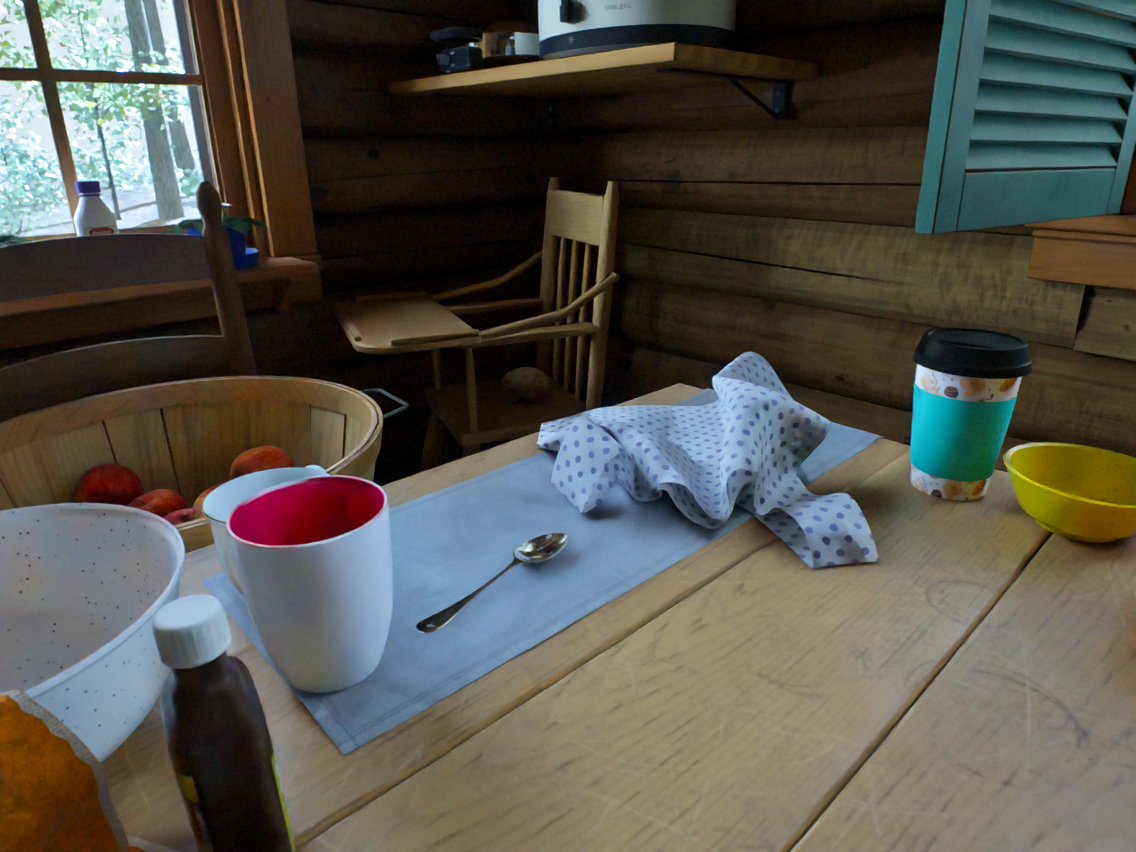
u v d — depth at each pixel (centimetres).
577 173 160.0
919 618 45.4
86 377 93.4
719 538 55.2
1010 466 55.8
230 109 127.0
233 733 25.6
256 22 121.5
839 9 111.7
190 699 25.8
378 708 38.5
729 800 32.9
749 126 129.5
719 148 133.1
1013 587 48.5
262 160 128.1
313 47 132.9
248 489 49.7
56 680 27.5
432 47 148.0
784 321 132.9
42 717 26.8
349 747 36.0
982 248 105.7
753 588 48.9
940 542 54.1
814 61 115.9
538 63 109.1
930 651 42.4
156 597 40.4
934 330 61.2
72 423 86.9
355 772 34.6
